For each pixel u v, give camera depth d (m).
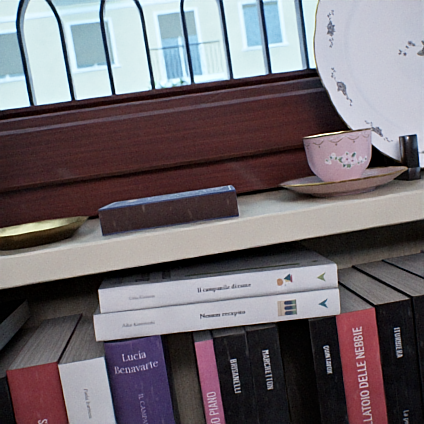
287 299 0.407
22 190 0.539
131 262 0.378
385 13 0.523
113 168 0.532
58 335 0.462
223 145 0.542
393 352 0.423
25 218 0.542
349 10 0.513
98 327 0.397
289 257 0.454
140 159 0.534
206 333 0.421
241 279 0.406
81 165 0.528
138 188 0.552
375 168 0.496
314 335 0.413
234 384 0.411
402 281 0.465
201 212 0.401
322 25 0.502
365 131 0.434
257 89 0.554
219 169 0.559
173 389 0.496
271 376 0.414
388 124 0.505
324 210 0.389
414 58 0.521
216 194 0.400
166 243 0.379
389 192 0.411
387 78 0.517
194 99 0.548
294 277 0.410
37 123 0.534
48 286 0.586
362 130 0.432
